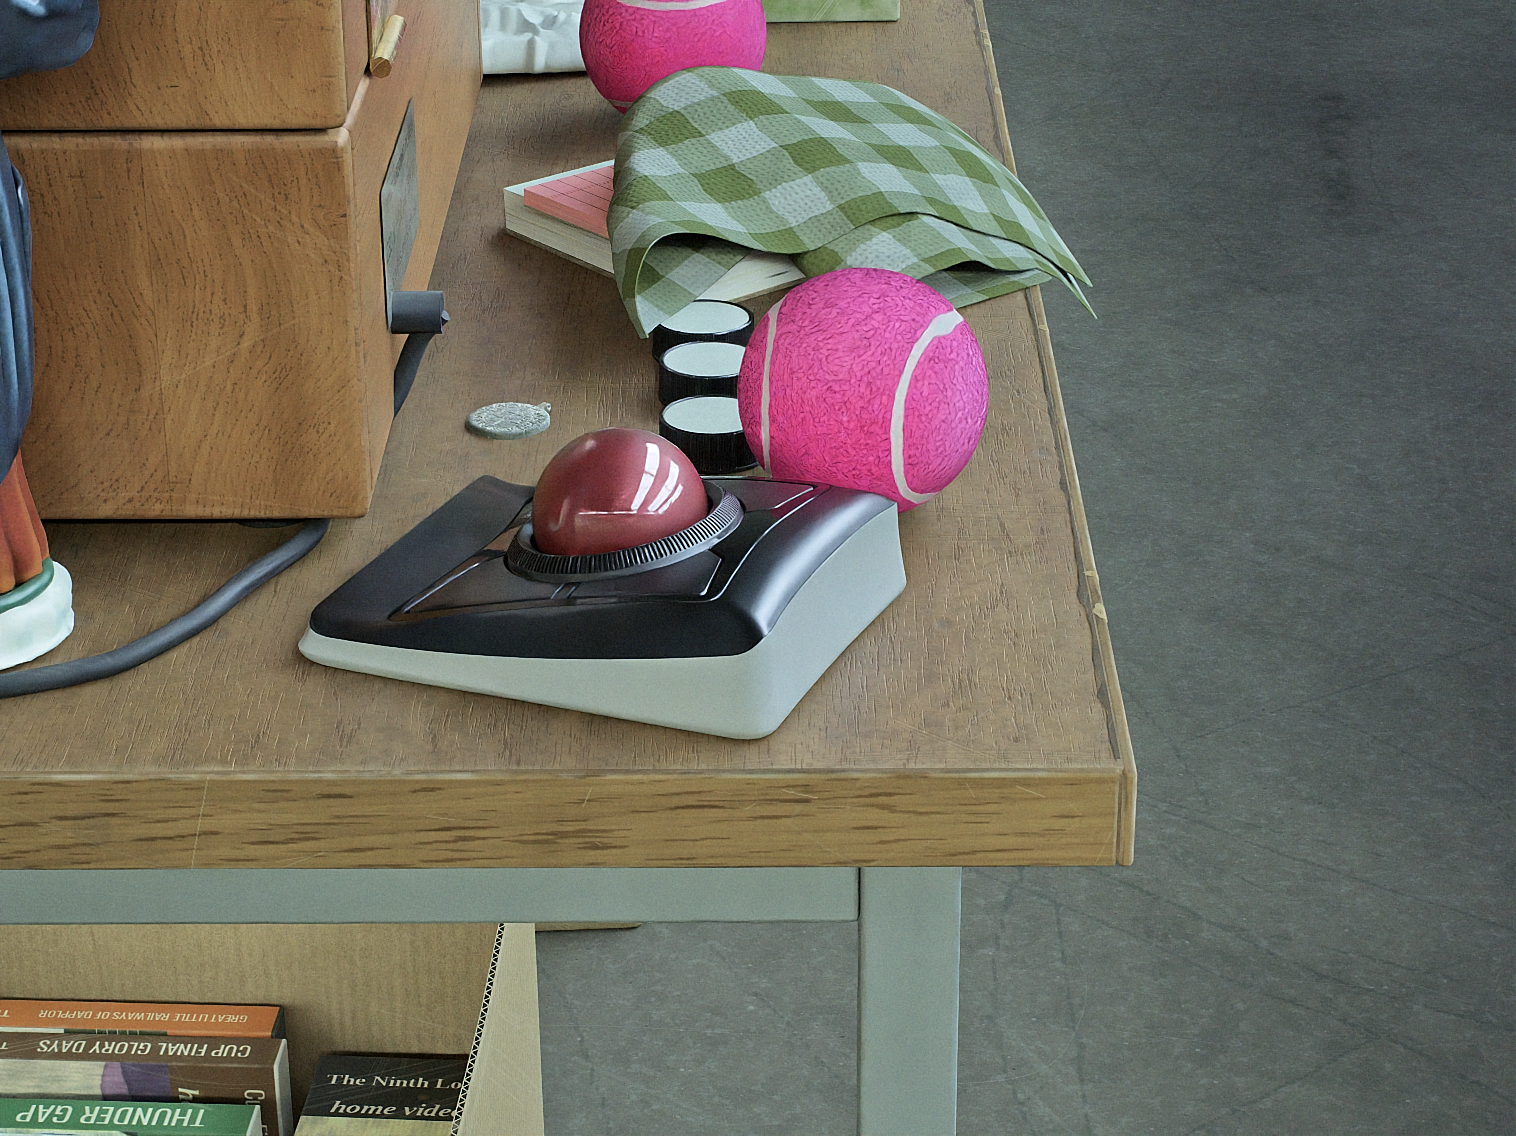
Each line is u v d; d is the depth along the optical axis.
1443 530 2.639
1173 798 2.255
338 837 0.795
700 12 1.186
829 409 0.878
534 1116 1.833
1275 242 3.237
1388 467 2.751
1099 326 3.040
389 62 0.897
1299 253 3.209
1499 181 3.396
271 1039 1.800
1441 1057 1.974
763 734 0.800
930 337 0.884
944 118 1.175
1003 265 1.074
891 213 1.056
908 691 0.825
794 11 1.347
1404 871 2.167
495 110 1.248
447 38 1.110
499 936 1.682
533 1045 1.823
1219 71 3.740
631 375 1.012
